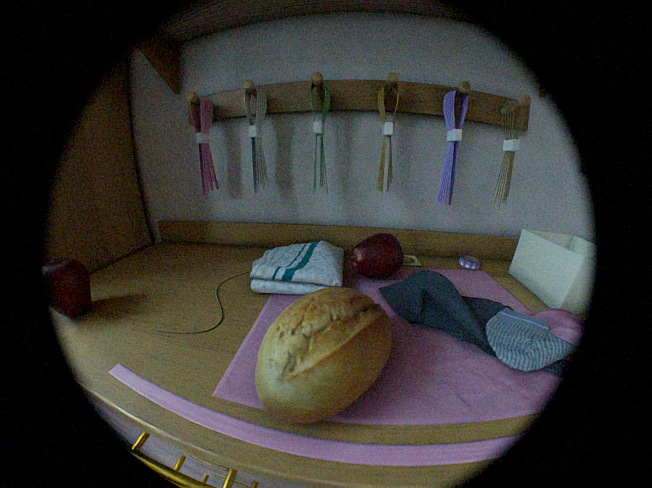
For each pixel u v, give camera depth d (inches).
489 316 9.25
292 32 12.63
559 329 6.87
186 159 17.77
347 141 15.51
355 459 4.31
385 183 16.32
